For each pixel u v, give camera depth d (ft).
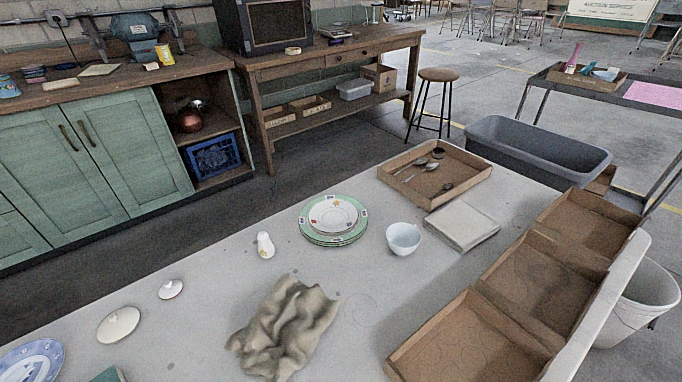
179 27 5.912
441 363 1.851
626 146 8.632
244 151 7.291
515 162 3.883
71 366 1.888
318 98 8.993
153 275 2.429
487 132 4.762
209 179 7.016
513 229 2.767
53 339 1.959
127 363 1.896
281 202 6.900
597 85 4.775
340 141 9.172
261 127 6.861
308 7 6.542
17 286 5.211
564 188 3.544
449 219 2.769
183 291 2.305
